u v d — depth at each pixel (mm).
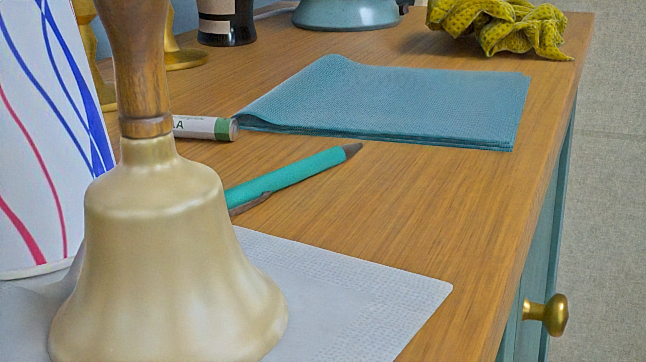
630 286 1255
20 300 264
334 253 293
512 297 299
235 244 236
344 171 382
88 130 291
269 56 658
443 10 612
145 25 203
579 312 1280
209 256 221
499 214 326
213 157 407
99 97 504
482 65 602
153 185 215
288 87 505
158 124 215
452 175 372
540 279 780
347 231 314
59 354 222
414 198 346
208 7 690
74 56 284
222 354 217
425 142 419
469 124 435
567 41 688
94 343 217
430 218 324
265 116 450
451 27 619
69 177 283
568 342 1281
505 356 418
